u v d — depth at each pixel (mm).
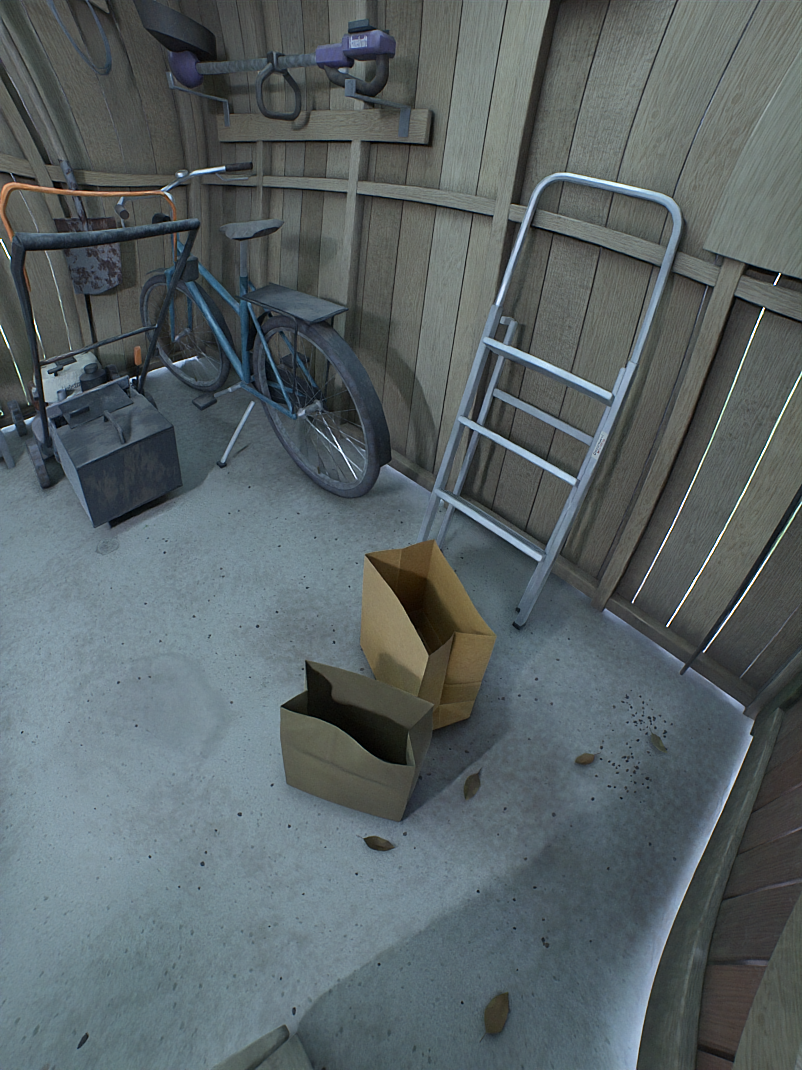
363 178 1474
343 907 875
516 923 874
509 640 1466
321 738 908
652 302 1012
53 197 1714
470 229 1346
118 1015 713
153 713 1150
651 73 863
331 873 930
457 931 857
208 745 1116
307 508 1809
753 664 1280
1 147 1613
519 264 1298
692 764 1181
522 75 976
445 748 1194
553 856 994
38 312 1913
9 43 1489
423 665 1019
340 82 1141
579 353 1308
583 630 1519
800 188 755
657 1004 707
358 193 1494
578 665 1418
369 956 805
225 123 1759
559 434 1474
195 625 1377
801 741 898
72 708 1107
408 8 1130
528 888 935
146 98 1793
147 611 1386
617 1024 763
